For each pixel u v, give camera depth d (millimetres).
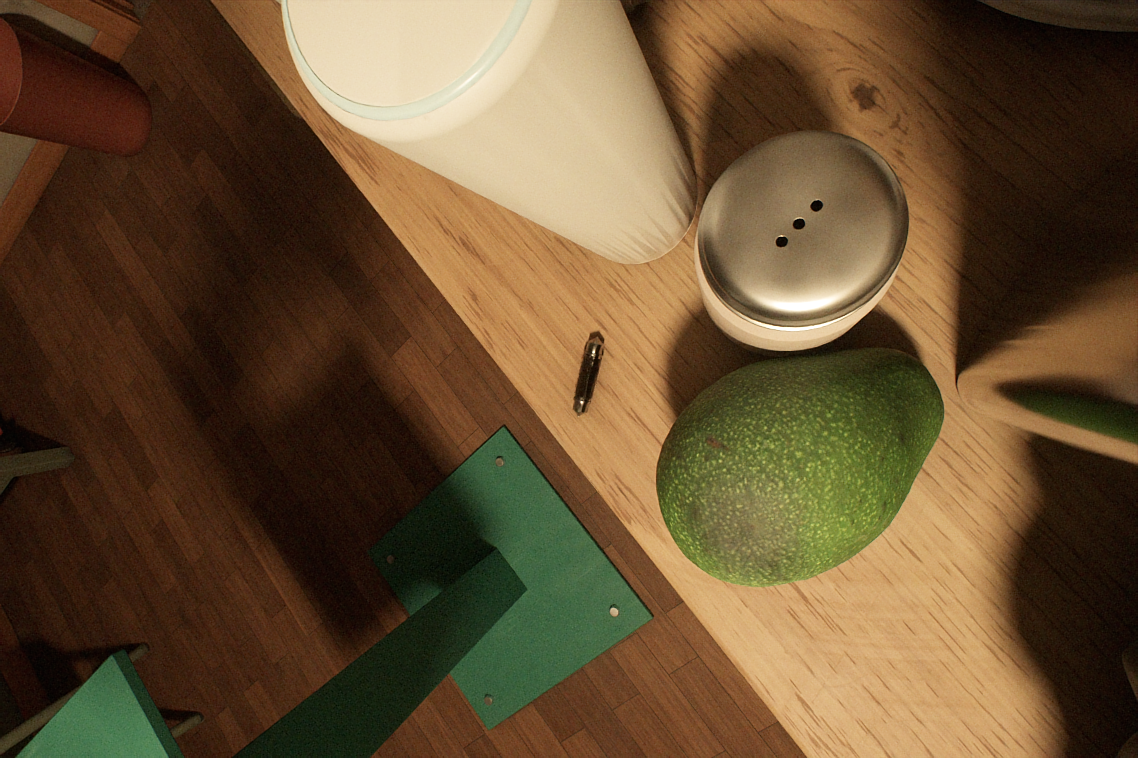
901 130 196
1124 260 127
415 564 1223
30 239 1665
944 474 196
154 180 1466
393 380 1233
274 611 1395
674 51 221
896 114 196
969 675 197
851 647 210
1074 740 187
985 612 194
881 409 156
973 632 196
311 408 1319
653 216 172
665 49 222
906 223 109
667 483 164
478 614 978
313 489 1330
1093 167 178
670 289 226
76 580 1673
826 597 212
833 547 150
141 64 1461
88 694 469
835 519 146
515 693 1152
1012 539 190
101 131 1365
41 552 1727
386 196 272
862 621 208
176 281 1457
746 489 148
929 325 196
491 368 1146
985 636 195
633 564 1062
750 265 113
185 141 1419
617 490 239
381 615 1278
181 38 1406
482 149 92
